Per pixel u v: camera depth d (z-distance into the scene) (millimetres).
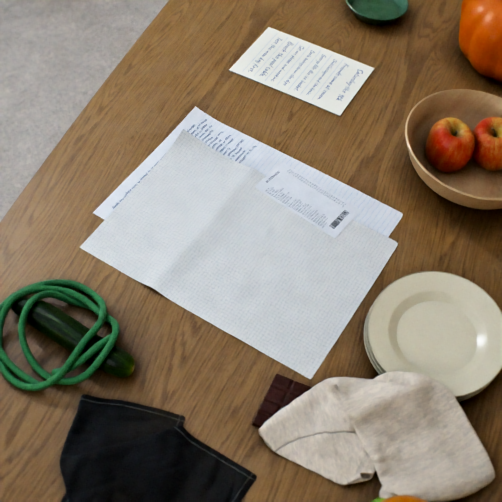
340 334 1077
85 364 1038
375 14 1484
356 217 1196
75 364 1001
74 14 2656
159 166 1243
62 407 1000
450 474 941
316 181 1236
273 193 1217
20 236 1157
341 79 1374
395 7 1500
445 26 1482
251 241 1163
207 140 1279
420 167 1163
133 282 1117
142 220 1180
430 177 1153
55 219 1178
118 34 2594
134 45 1416
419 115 1248
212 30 1446
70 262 1133
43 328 1036
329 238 1170
